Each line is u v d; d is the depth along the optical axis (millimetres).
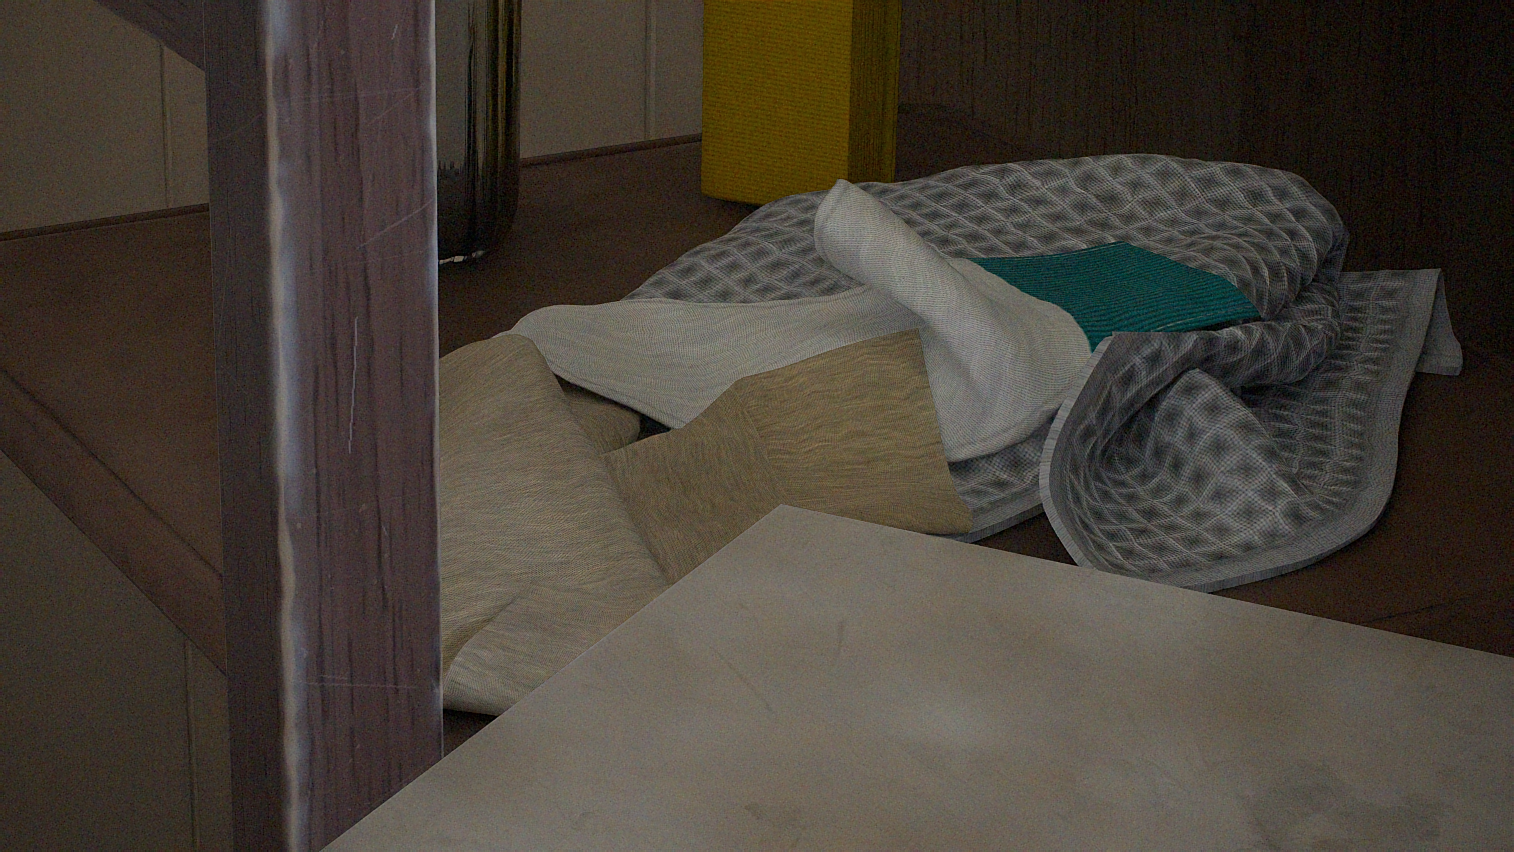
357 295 617
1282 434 857
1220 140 1379
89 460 846
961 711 398
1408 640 420
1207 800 379
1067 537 770
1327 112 1396
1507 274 1463
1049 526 810
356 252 614
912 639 417
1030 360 822
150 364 902
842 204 828
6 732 1299
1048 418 824
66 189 1237
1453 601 786
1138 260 890
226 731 1338
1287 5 1370
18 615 1285
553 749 387
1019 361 820
